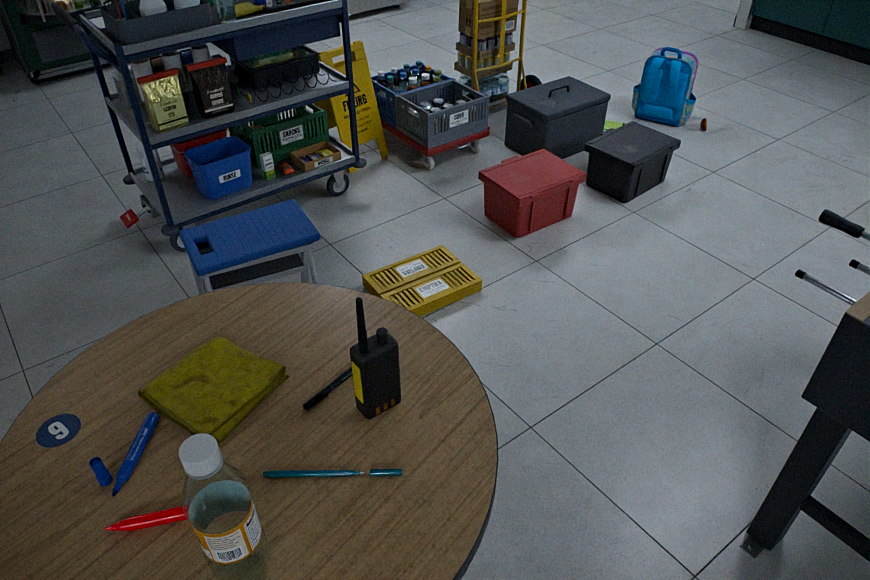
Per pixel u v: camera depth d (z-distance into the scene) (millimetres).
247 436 862
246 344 996
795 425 2190
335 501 787
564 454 2110
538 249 2972
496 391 2318
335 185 3281
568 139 3560
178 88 2580
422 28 5348
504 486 2019
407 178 3466
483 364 2420
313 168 3126
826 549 1843
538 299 2703
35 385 2341
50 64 4414
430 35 5213
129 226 2904
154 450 844
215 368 942
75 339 2527
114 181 3464
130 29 2327
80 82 4535
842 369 1384
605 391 2316
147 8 2360
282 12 2601
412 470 821
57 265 2895
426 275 2742
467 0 3686
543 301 2693
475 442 854
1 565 720
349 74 2937
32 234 3086
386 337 822
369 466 826
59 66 4556
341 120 3386
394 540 748
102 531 755
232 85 2984
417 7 5796
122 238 3054
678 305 2671
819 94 4335
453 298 2672
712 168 3546
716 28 5374
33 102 4285
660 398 2288
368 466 826
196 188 3009
